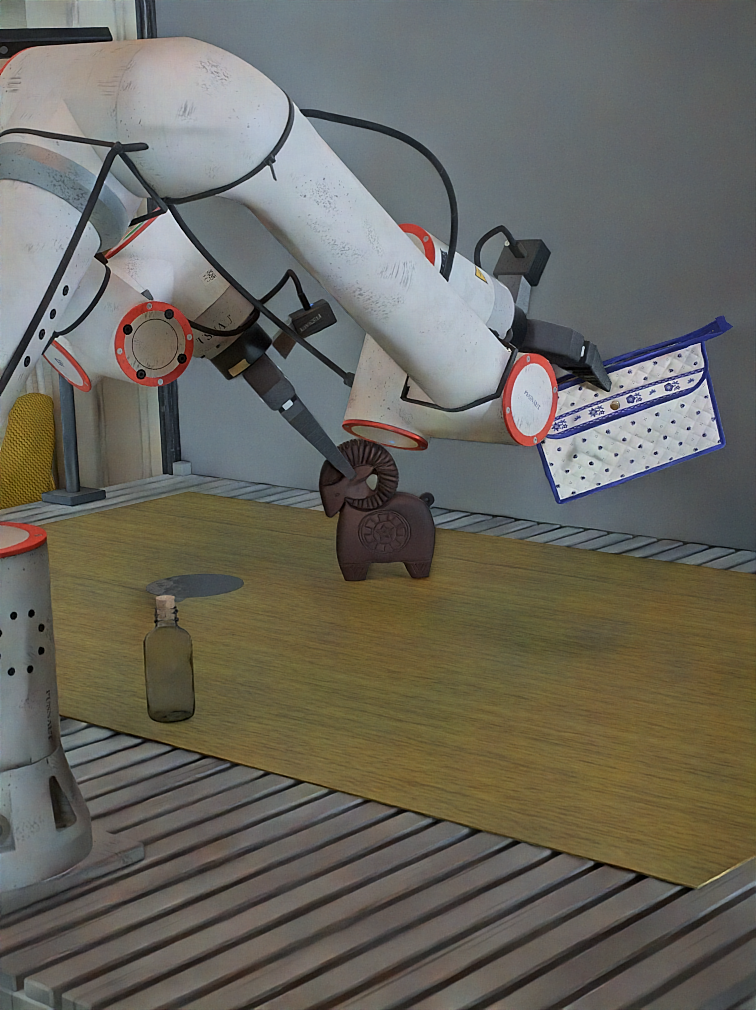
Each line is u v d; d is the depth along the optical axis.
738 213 2.089
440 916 1.211
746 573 2.042
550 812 1.375
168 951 1.175
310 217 1.469
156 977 1.144
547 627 1.859
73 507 2.529
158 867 1.306
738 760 1.469
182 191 1.450
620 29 2.147
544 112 2.232
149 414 3.102
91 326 1.811
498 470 2.366
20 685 1.249
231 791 1.447
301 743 1.544
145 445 3.111
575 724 1.567
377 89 2.390
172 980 1.135
